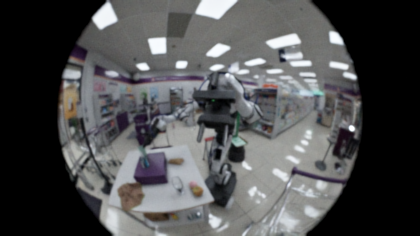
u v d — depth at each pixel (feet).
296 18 1.773
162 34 5.956
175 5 2.759
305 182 2.494
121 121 9.721
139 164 1.844
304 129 9.908
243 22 4.713
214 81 1.137
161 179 1.690
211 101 0.876
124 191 0.980
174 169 2.302
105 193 1.394
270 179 3.903
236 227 1.664
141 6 1.685
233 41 8.220
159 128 2.191
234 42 8.422
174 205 1.203
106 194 1.396
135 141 8.132
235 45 9.127
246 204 2.750
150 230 1.025
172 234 1.207
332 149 3.111
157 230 1.172
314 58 5.199
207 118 0.950
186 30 6.075
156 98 19.431
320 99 10.647
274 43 6.635
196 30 6.262
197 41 8.398
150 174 1.618
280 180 3.570
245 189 3.654
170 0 2.166
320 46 2.492
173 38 7.119
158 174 1.678
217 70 22.441
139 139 7.259
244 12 3.490
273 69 16.091
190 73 21.482
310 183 2.174
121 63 8.777
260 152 6.784
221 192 3.210
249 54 11.160
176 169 2.312
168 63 14.784
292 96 10.385
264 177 4.185
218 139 3.009
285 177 3.634
